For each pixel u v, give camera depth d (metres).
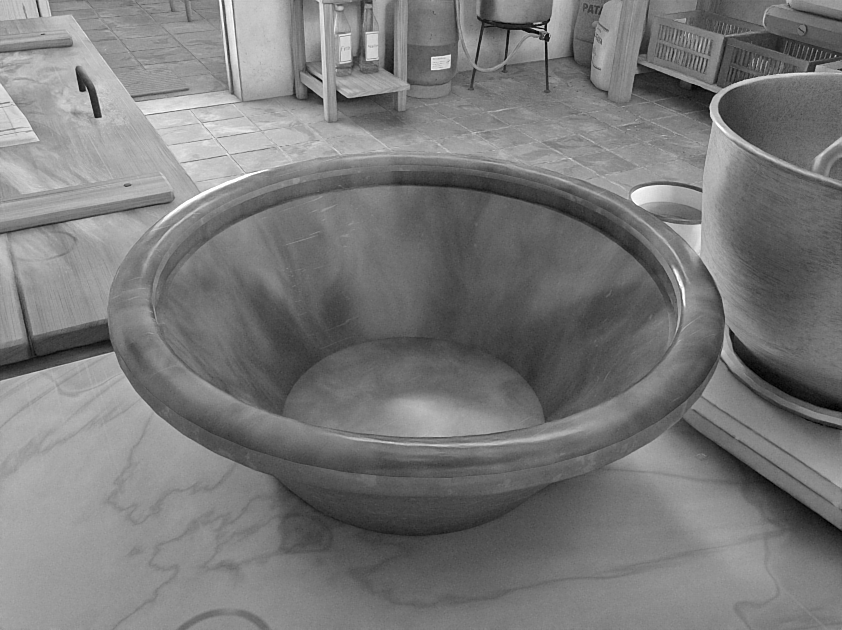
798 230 0.404
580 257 0.531
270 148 3.119
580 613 0.403
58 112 1.009
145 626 0.391
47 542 0.434
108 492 0.466
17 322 0.608
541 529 0.449
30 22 1.399
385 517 0.402
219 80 3.852
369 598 0.408
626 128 3.397
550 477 0.321
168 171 0.858
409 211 0.581
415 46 3.534
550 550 0.437
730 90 0.499
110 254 0.701
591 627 0.396
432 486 0.311
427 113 3.505
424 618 0.399
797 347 0.440
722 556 0.436
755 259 0.435
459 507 0.384
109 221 0.755
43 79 1.123
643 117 3.524
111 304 0.404
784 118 0.545
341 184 0.571
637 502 0.469
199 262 0.489
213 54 4.229
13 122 0.958
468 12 3.915
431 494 0.314
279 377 0.522
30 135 0.927
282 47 3.550
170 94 3.648
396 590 0.412
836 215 0.386
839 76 0.533
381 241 0.579
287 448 0.317
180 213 0.489
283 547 0.434
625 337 0.471
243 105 3.540
